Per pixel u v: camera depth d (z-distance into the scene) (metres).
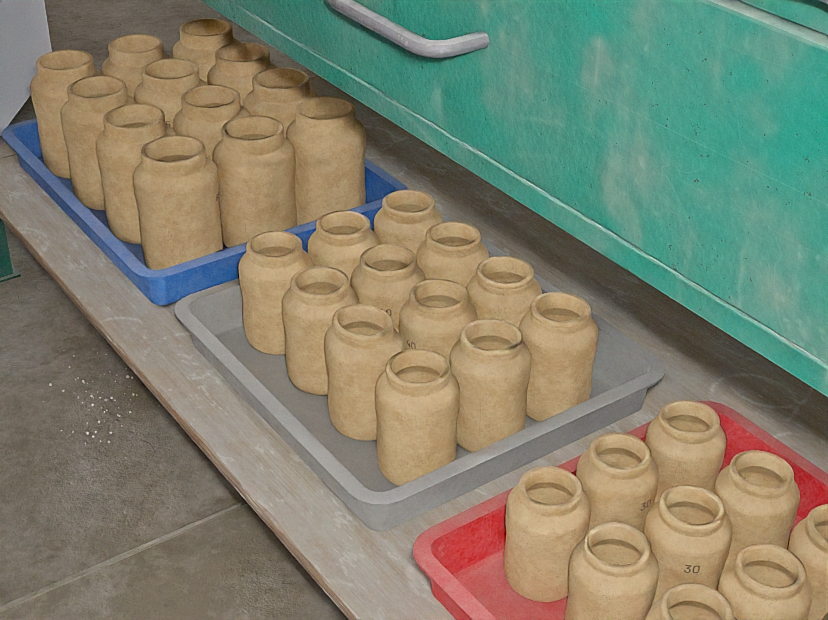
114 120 1.449
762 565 0.950
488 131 0.657
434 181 1.631
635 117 0.562
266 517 1.112
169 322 1.356
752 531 0.997
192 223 1.369
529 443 1.145
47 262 1.456
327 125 1.430
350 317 1.171
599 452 1.041
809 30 0.478
